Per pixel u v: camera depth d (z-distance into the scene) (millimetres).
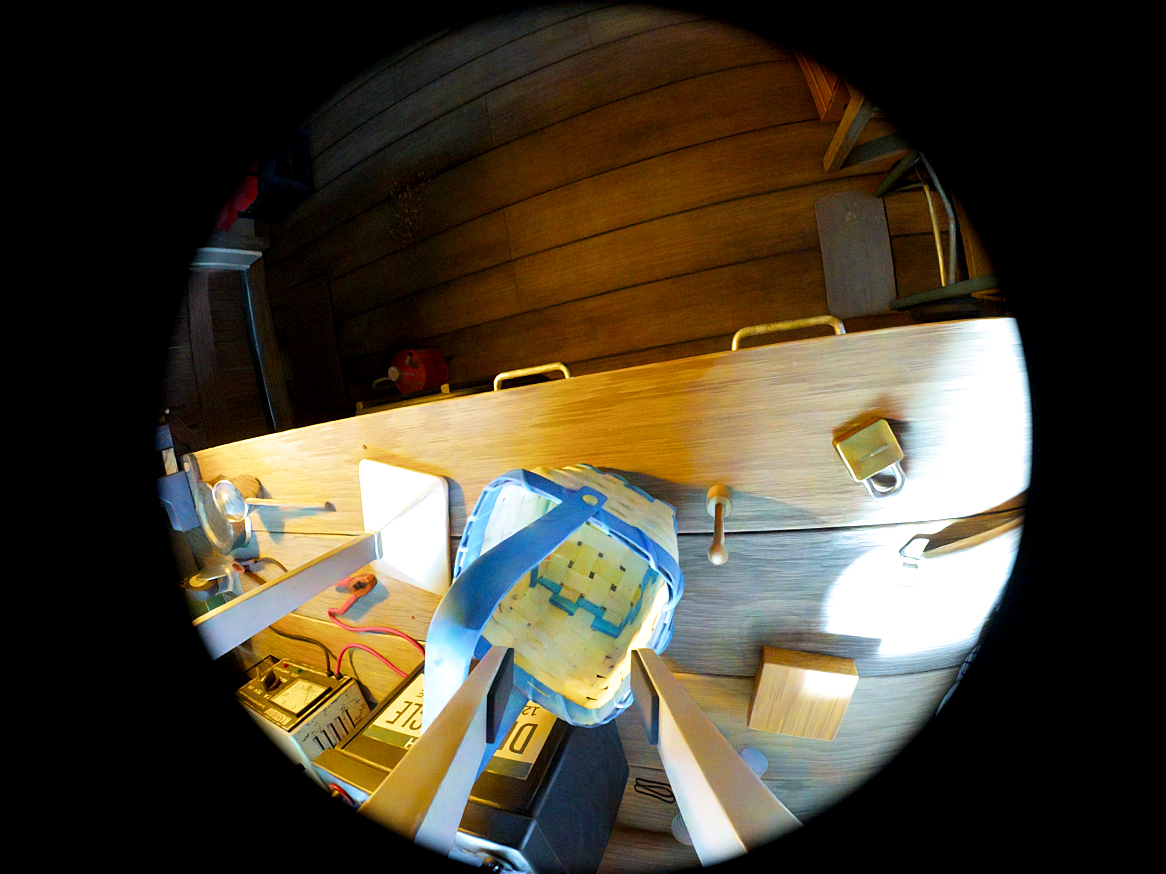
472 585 140
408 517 404
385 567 436
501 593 139
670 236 1090
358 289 1497
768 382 293
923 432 263
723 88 950
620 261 1151
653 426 330
